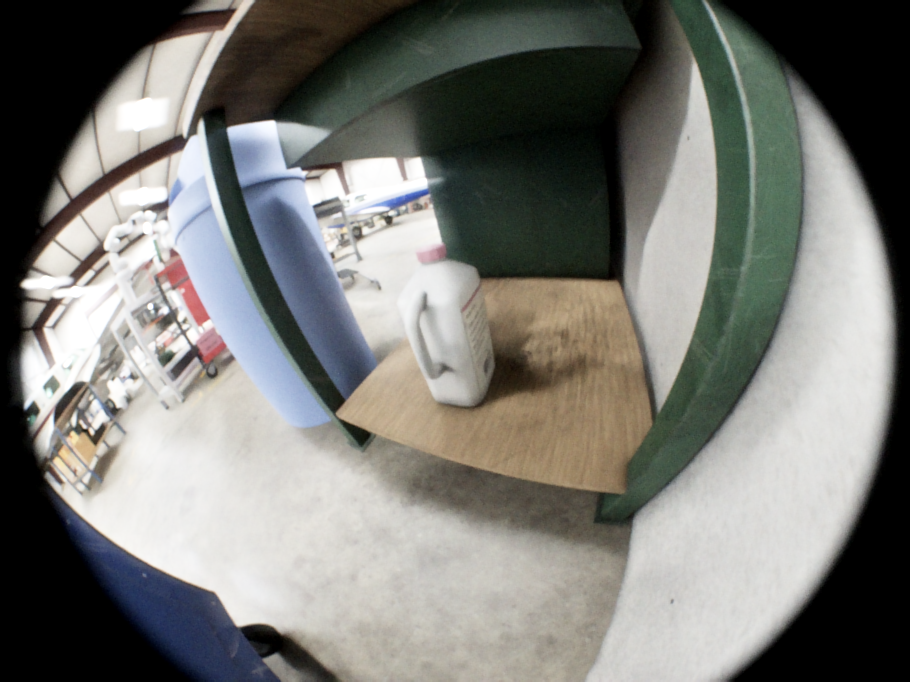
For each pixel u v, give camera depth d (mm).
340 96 232
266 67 125
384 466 552
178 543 259
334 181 16923
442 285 343
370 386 574
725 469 122
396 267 2200
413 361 624
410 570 331
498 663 151
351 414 504
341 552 364
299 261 538
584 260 793
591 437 345
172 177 4197
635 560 224
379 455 582
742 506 77
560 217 737
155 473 502
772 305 70
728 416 142
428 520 421
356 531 409
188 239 321
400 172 14045
